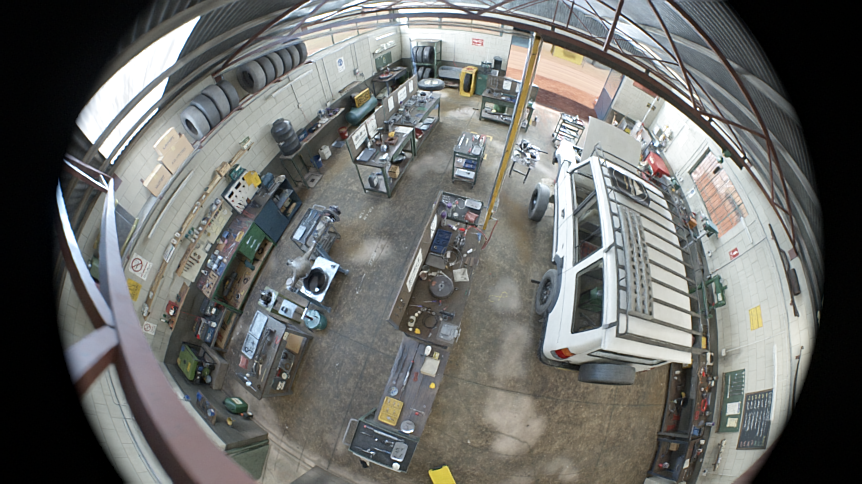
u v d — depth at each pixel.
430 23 1.188
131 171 0.904
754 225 1.339
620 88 4.739
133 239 1.006
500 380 2.963
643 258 1.574
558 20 3.730
